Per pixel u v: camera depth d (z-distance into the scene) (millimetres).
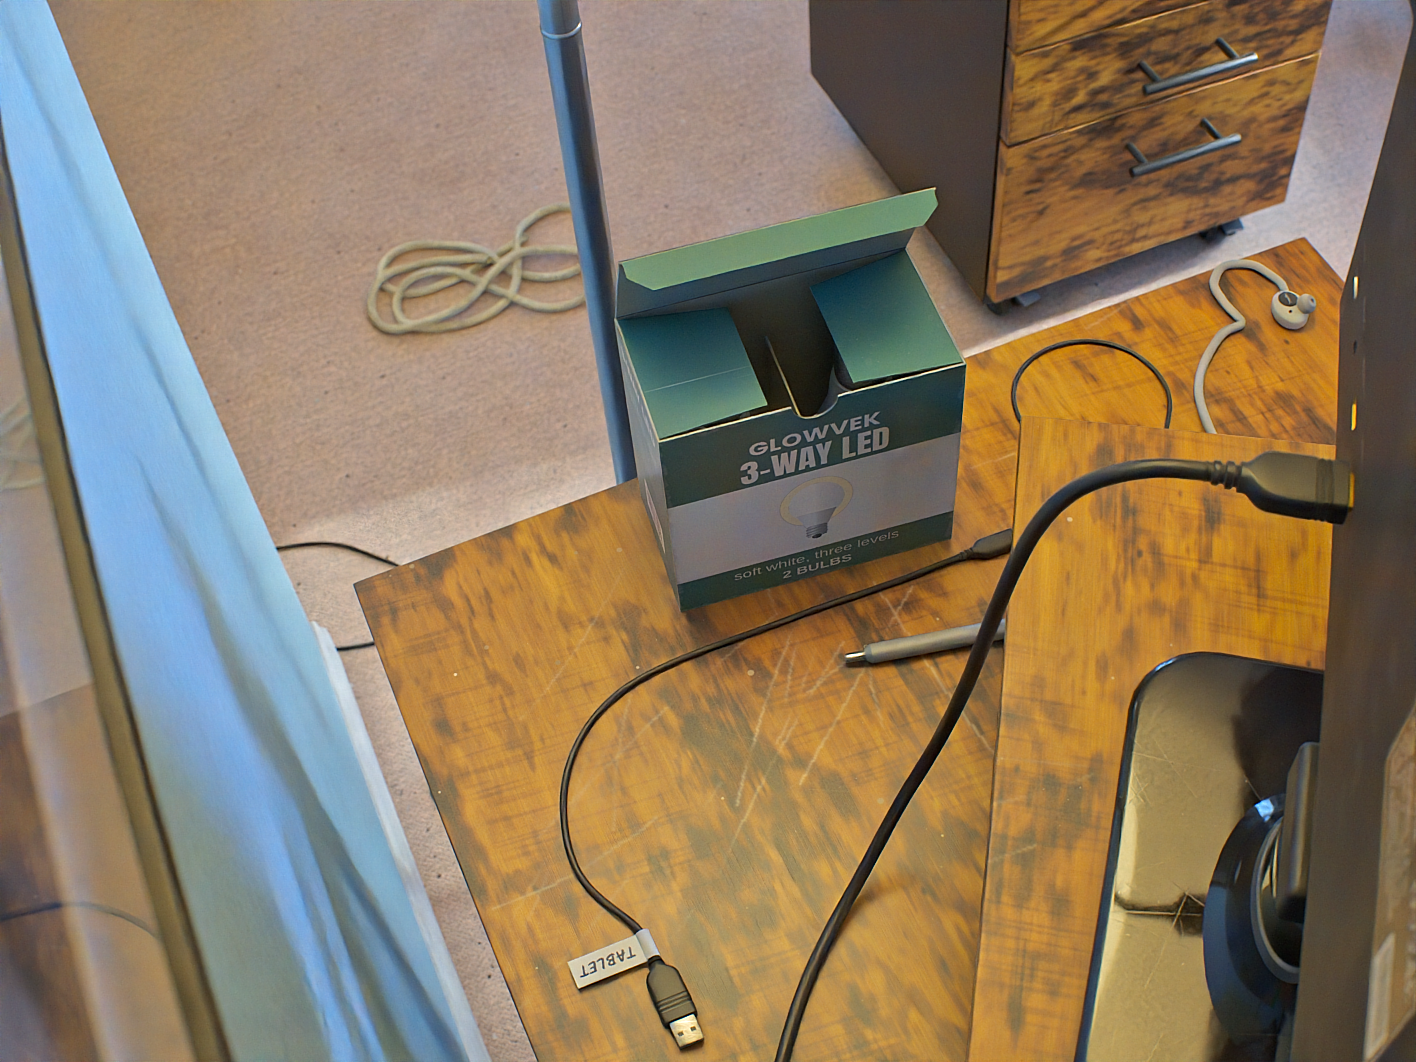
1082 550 753
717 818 828
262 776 749
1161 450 782
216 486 1129
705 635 887
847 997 772
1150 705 695
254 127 2282
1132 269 2031
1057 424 794
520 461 1919
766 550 873
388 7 2415
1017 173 1747
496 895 811
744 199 2135
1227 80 1762
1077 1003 636
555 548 924
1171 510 762
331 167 2222
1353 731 469
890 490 862
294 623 1440
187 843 484
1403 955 355
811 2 2069
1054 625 732
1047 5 1577
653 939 794
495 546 927
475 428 1950
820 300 827
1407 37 2265
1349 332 592
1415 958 343
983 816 819
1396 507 457
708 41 2319
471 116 2260
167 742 520
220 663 755
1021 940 652
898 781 833
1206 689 696
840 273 845
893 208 763
